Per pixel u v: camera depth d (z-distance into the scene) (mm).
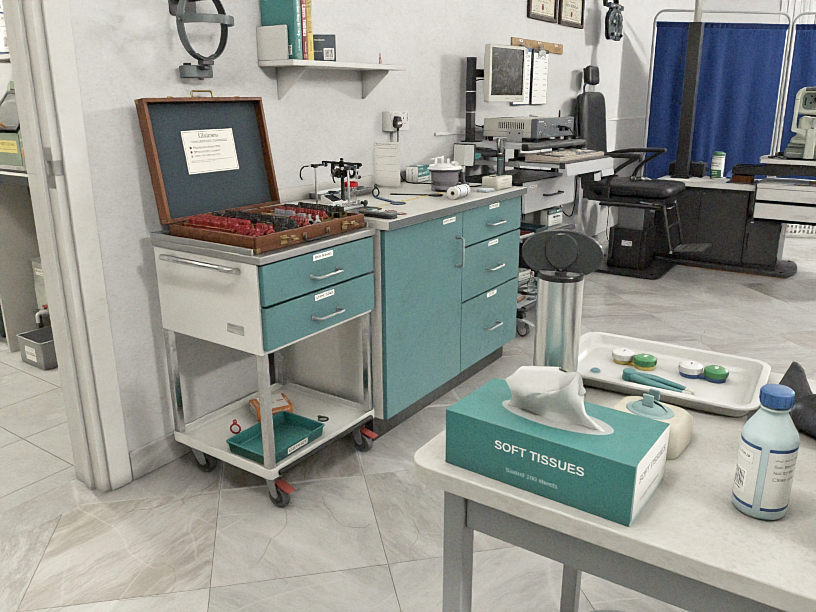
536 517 739
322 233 2008
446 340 2634
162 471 2248
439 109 3354
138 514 2014
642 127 6154
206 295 1942
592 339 1187
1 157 2921
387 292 2255
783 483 687
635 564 731
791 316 3801
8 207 3177
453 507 849
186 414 2349
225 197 2195
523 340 3445
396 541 1893
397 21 2969
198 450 2213
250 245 1812
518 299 3581
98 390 2036
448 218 2501
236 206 2231
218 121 2174
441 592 1695
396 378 2383
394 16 2946
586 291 4300
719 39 5347
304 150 2622
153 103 1981
